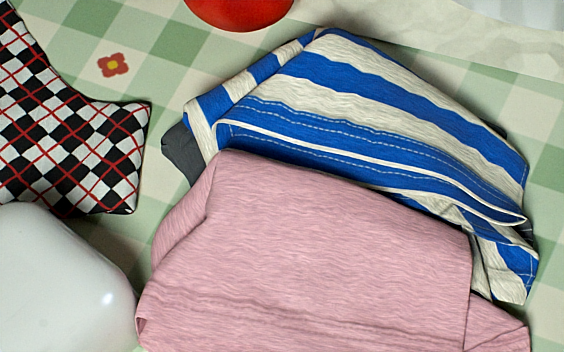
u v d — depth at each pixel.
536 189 0.741
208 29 0.798
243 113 0.724
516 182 0.730
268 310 0.690
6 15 0.808
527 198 0.739
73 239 0.687
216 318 0.694
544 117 0.760
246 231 0.688
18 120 0.773
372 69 0.733
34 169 0.759
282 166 0.696
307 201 0.686
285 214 0.687
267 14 0.757
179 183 0.755
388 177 0.710
